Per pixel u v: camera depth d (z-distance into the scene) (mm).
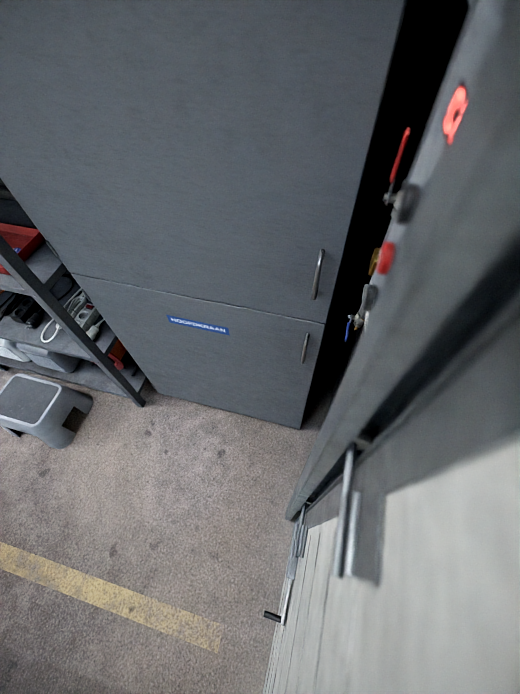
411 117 658
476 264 122
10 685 1118
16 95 515
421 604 160
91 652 1160
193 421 1624
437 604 146
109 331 1327
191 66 418
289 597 868
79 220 720
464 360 171
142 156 545
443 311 146
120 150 547
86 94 484
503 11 99
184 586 1258
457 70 231
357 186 490
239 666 1131
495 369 137
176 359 1218
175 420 1629
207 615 1209
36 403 1460
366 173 778
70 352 1275
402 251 169
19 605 1238
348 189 497
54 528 1378
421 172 277
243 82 417
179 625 1195
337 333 1337
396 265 177
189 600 1234
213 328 954
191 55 408
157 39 404
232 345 1010
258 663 1134
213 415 1639
